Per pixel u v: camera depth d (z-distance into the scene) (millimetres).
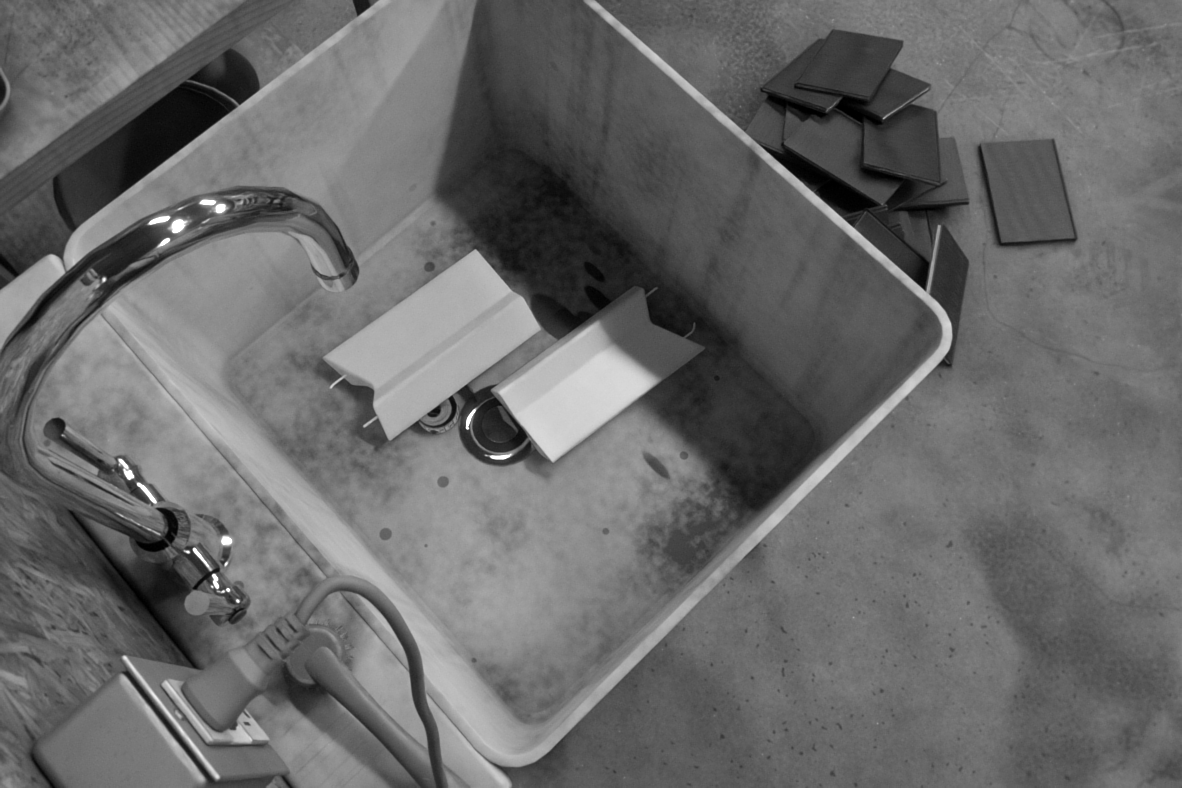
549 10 1005
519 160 1248
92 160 1377
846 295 937
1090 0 1974
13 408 489
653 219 1130
